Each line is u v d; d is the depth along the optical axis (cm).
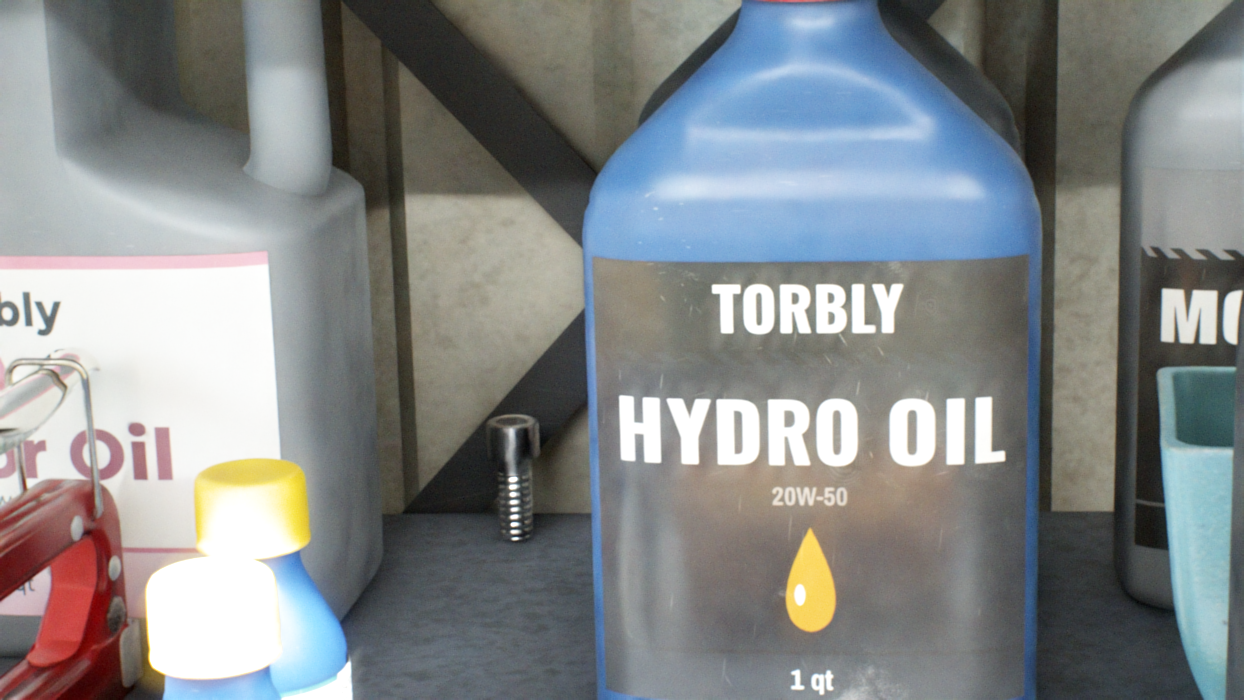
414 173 87.1
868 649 63.6
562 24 85.4
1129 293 74.6
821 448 62.4
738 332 61.9
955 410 61.9
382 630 76.6
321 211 74.0
